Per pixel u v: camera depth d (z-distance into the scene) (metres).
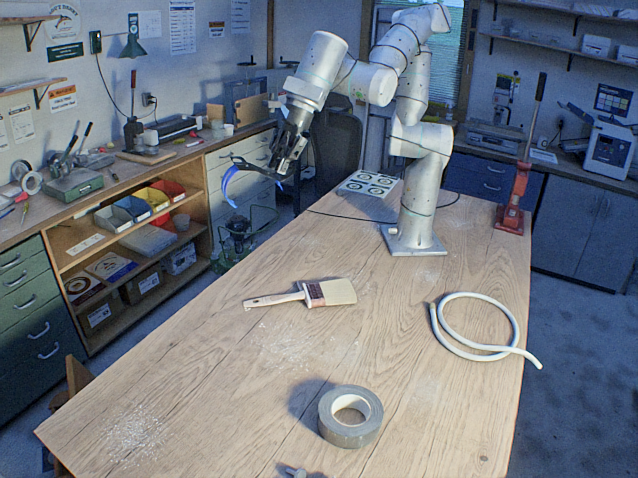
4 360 1.354
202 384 0.830
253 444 0.706
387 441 0.720
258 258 1.288
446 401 0.806
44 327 1.541
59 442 0.640
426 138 1.172
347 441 0.689
